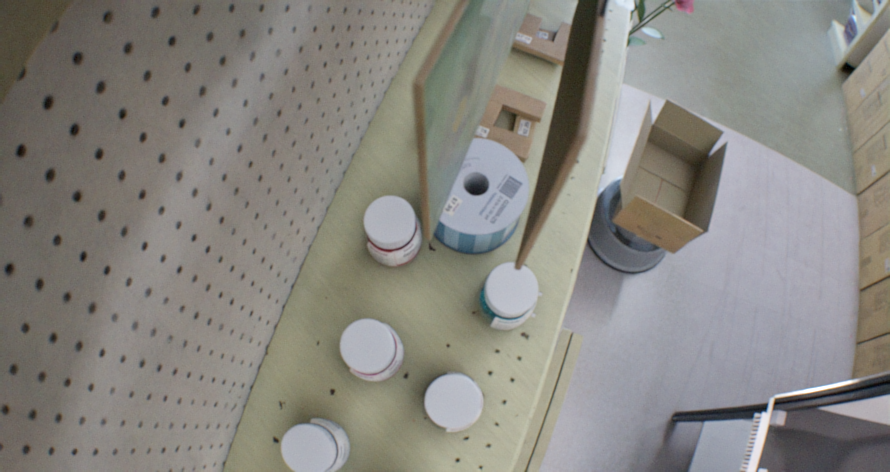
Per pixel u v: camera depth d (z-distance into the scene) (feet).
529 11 2.292
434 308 1.759
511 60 2.167
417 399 1.640
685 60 7.901
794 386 5.747
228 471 1.516
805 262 6.483
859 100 7.178
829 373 5.770
